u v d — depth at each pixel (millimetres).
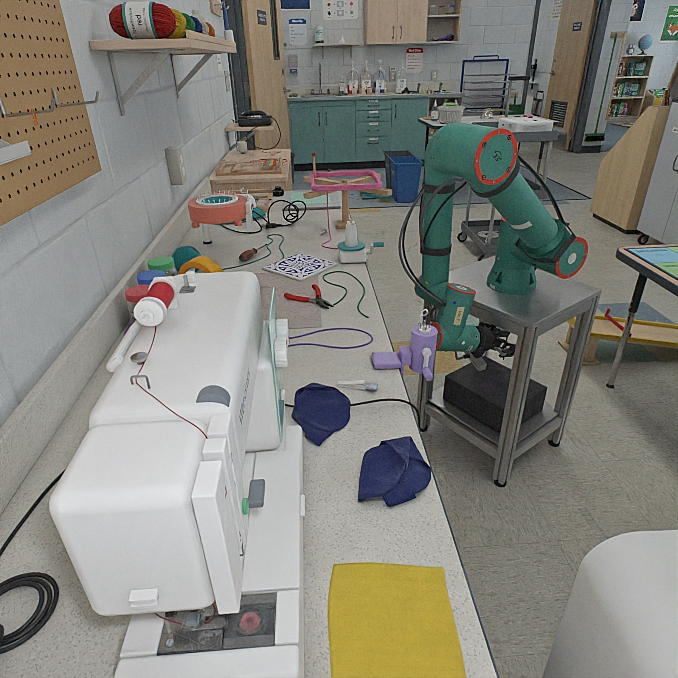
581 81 7143
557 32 7263
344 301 1201
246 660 405
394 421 800
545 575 1364
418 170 4732
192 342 458
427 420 1879
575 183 5464
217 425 355
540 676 1143
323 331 1070
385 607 529
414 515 635
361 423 797
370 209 4714
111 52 1183
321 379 910
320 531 617
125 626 518
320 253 1502
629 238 3812
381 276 3260
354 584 553
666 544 432
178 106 1841
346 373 925
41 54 827
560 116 7392
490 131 1042
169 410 373
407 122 6163
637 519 1520
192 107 2073
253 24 3967
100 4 1171
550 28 7944
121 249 1211
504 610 1281
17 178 736
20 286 784
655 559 419
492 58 6428
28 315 802
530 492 1623
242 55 3987
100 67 1142
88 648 499
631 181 3764
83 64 1054
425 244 1342
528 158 6842
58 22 890
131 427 352
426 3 5832
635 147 3698
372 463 701
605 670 426
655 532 443
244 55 3988
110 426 355
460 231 4059
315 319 1118
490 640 1216
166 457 325
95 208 1085
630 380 2164
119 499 299
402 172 4732
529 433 1653
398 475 679
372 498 661
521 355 1405
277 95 4654
